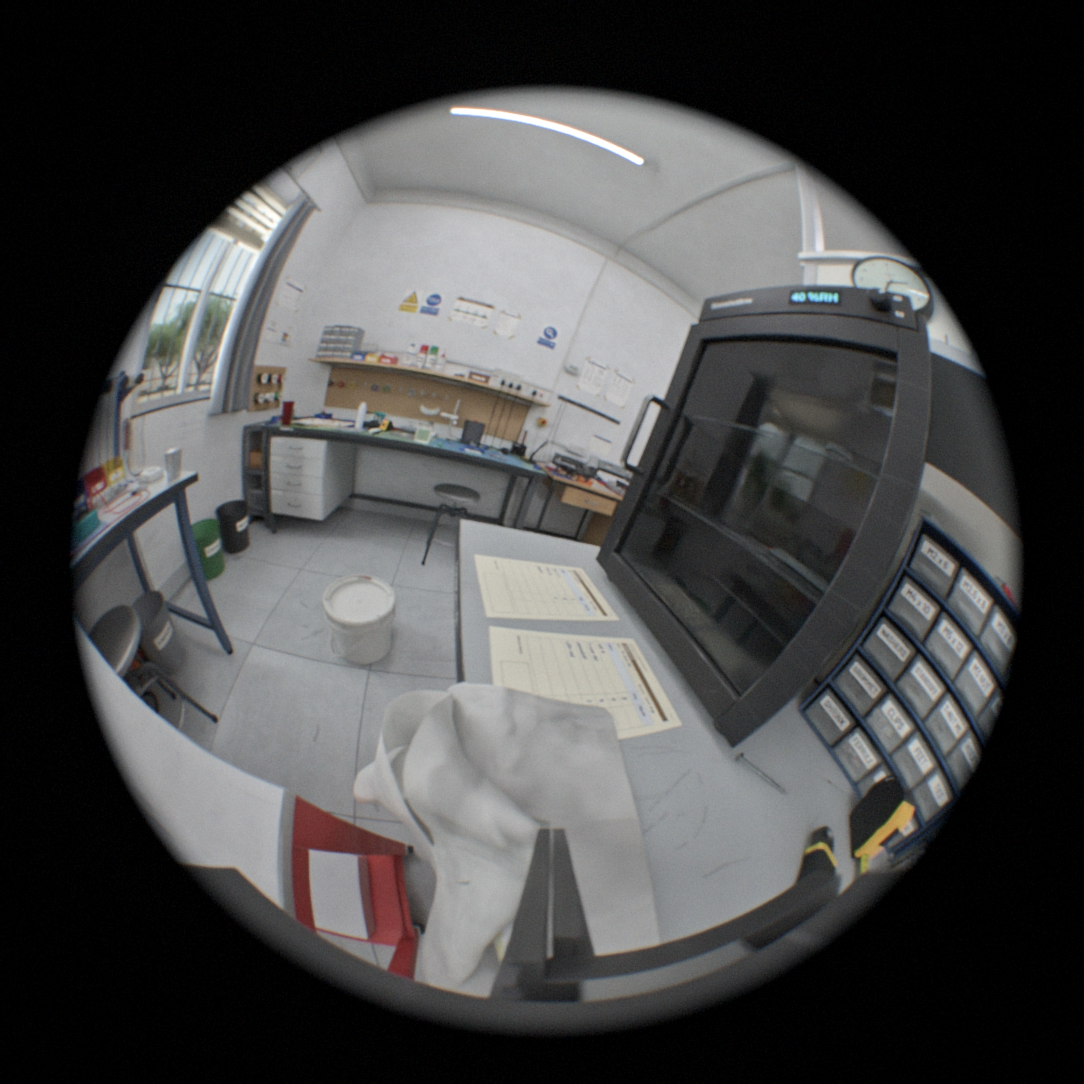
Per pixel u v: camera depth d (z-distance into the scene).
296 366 1.156
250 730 0.417
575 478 1.964
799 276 0.537
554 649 0.217
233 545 0.907
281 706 0.569
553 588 0.302
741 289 1.092
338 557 1.385
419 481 2.050
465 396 1.787
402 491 2.046
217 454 0.701
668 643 0.235
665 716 0.183
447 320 1.418
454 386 1.720
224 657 0.525
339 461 1.411
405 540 1.840
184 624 0.439
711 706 0.176
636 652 0.247
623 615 0.301
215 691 0.402
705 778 0.134
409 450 1.348
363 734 0.674
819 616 0.113
